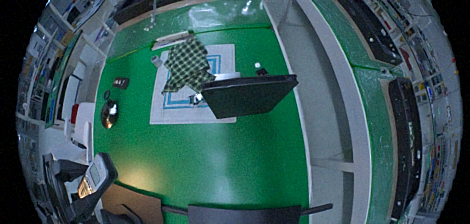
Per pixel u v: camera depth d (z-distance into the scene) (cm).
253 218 37.1
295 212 37.5
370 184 41.8
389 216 34.9
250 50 51.7
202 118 45.7
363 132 49.5
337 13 62.9
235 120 45.9
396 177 40.8
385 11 101.2
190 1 58.7
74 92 129.5
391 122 47.6
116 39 54.1
